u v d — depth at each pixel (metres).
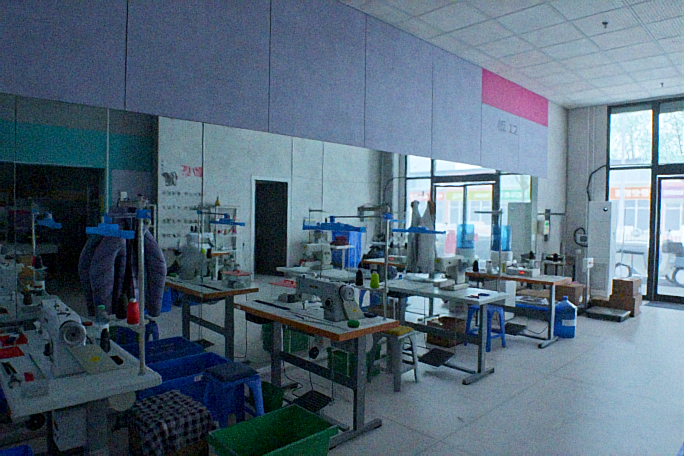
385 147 5.023
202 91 3.510
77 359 1.856
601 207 7.863
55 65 2.801
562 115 8.589
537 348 4.943
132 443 2.618
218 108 3.611
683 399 3.493
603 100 8.033
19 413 1.544
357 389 2.909
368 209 3.115
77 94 2.899
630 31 4.970
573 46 5.511
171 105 3.343
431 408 3.383
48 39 2.764
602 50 5.599
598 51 5.640
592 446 2.790
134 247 3.082
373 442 2.860
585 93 7.620
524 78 6.905
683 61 5.833
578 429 3.025
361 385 2.933
